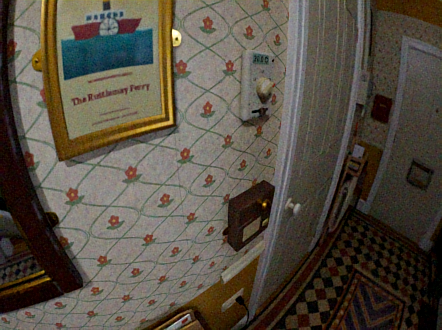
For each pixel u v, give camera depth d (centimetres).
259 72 37.7
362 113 157.4
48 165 18.3
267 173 57.3
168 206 35.9
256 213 51.0
